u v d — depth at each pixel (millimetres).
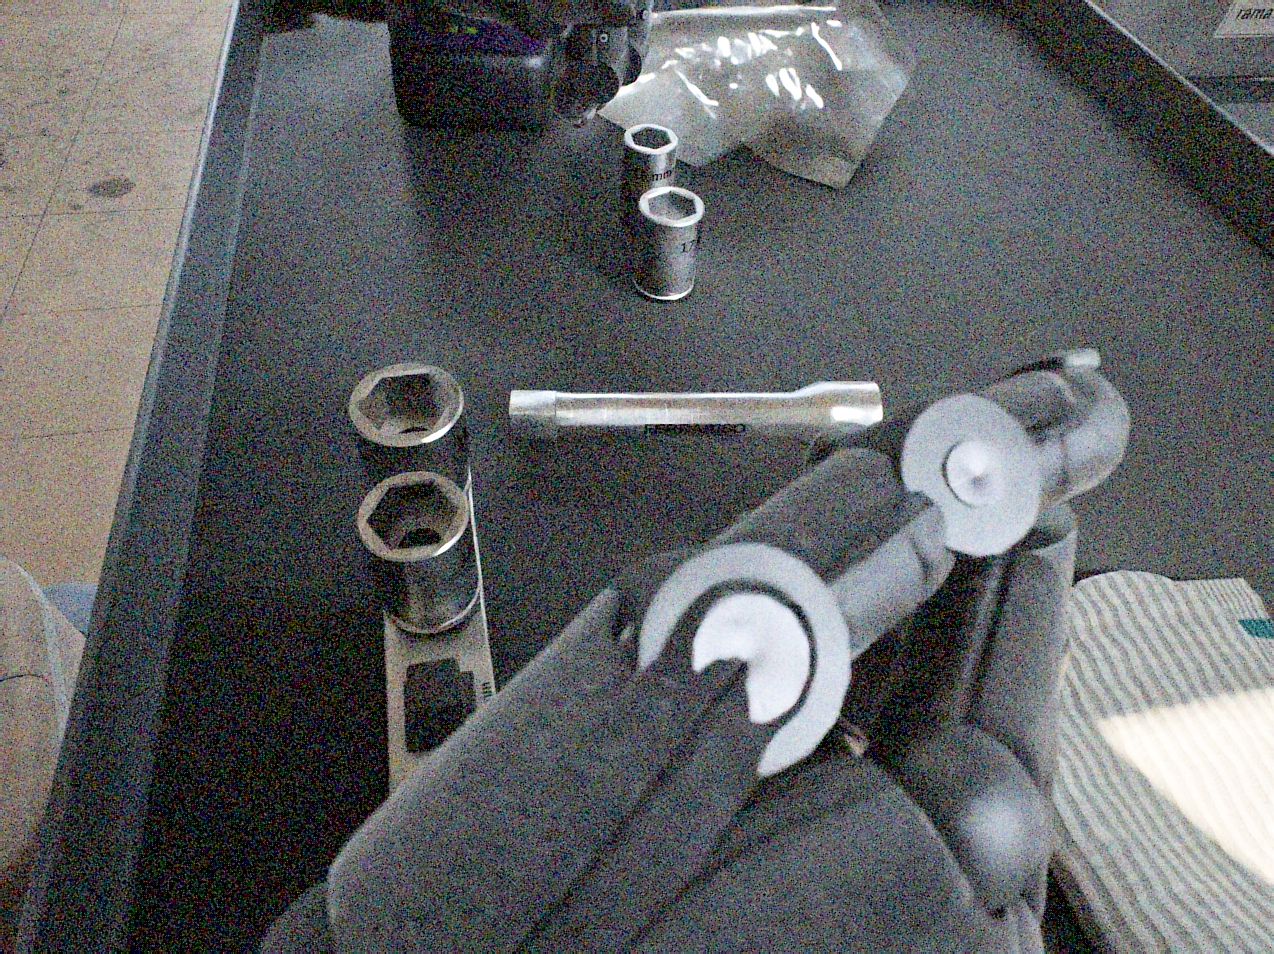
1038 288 357
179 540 250
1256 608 256
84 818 179
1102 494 286
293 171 371
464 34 367
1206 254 382
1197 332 346
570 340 315
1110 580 254
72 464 1269
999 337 334
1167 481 292
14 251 1566
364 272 331
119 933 186
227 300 318
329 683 223
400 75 381
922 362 322
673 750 72
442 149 391
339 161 378
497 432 283
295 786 206
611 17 217
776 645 79
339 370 296
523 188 376
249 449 271
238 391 287
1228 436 308
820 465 96
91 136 1822
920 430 90
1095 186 413
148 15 2190
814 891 69
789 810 74
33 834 429
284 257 333
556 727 73
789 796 76
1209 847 203
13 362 1391
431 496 216
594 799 69
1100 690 231
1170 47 1637
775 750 78
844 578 84
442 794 72
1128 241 384
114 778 194
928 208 390
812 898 69
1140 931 184
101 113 1882
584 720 73
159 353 254
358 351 303
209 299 306
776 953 66
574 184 381
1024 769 84
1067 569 111
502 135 402
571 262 345
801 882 69
